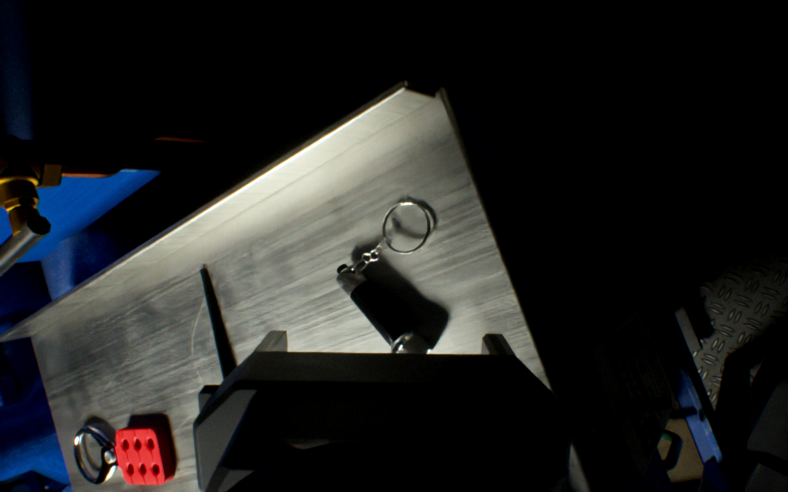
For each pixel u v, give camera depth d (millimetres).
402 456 114
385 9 978
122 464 453
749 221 956
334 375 182
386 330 300
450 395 176
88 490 501
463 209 288
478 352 291
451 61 1860
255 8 605
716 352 999
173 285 414
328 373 184
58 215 483
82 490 506
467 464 119
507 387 177
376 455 114
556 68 1687
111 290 456
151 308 430
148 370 439
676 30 425
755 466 799
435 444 150
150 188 600
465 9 1819
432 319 303
